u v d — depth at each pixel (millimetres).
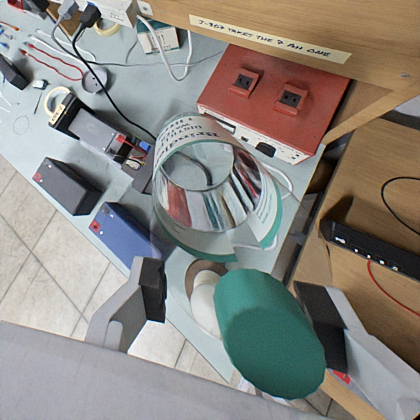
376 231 552
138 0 434
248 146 588
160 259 129
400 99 323
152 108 709
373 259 487
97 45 873
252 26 335
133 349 1122
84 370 84
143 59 785
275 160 559
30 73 934
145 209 612
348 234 507
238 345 92
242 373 92
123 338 100
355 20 268
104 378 81
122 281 1231
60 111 644
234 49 561
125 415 74
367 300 521
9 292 1401
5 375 87
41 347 92
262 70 522
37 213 1525
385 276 525
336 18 275
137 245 505
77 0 495
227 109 516
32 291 1360
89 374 83
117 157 607
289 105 463
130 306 112
